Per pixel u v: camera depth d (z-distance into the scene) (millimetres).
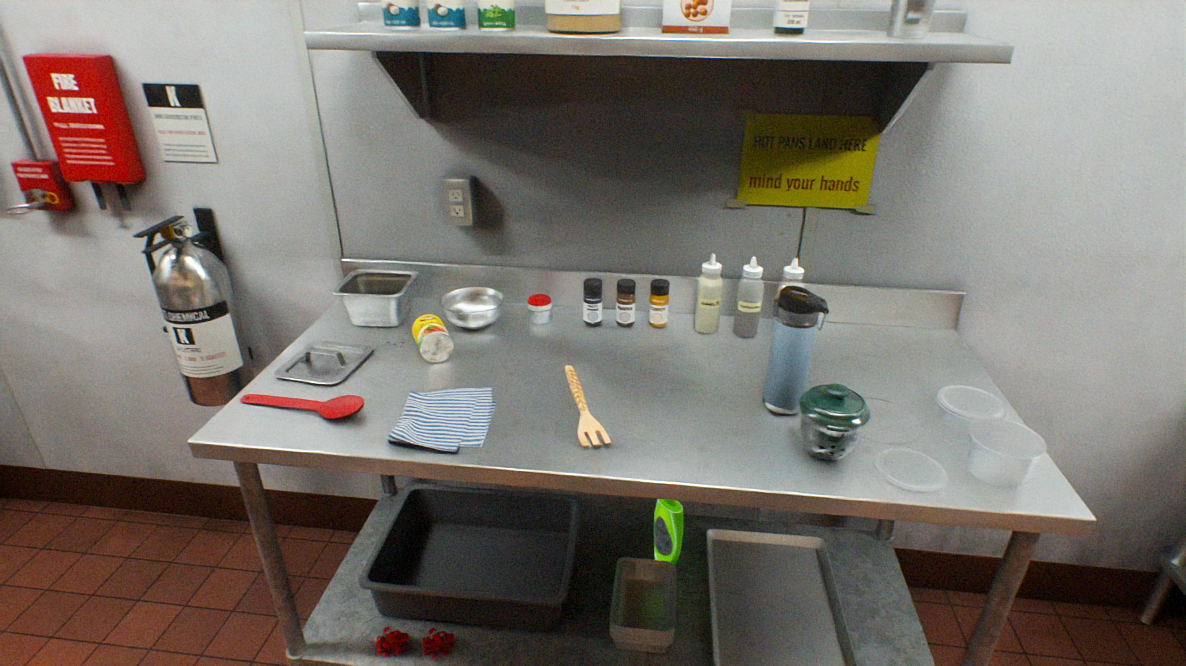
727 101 1562
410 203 1771
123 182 1780
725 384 1490
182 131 1755
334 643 1664
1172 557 1923
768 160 1607
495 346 1634
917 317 1723
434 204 1764
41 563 2209
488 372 1528
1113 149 1508
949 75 1481
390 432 1286
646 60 1543
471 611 1684
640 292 1786
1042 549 2023
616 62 1553
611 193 1693
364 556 1912
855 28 1449
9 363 2191
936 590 2136
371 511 2288
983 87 1484
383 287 1794
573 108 1611
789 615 1744
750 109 1560
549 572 1861
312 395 1441
